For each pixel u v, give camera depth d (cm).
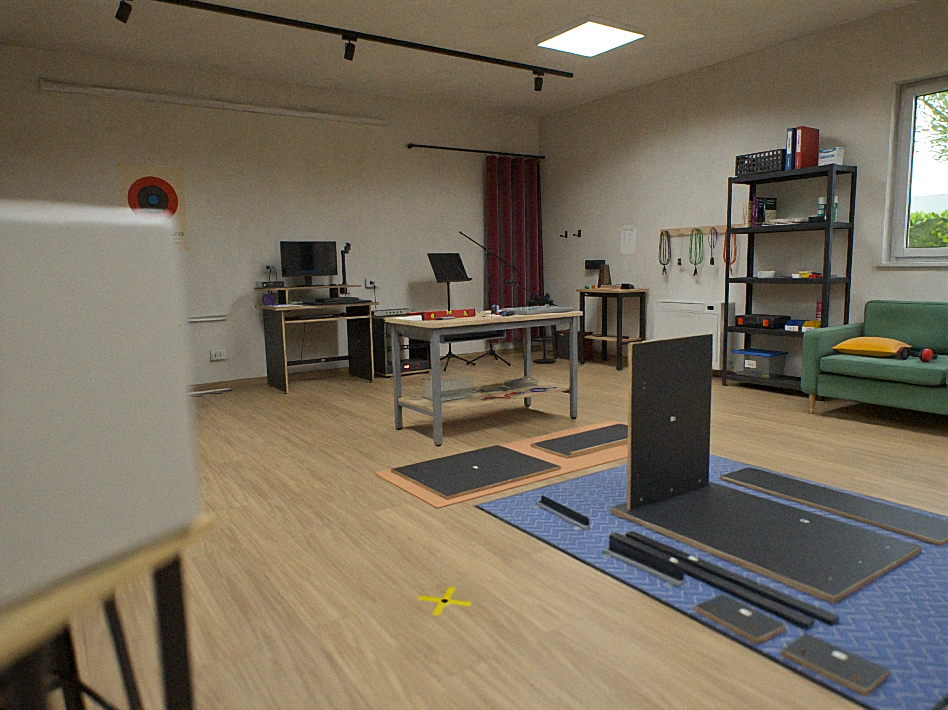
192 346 586.2
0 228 52.2
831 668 170.8
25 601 56.3
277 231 618.5
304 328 607.9
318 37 491.0
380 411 494.6
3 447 53.0
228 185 589.7
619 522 274.0
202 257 583.4
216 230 587.8
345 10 440.4
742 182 552.2
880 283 484.5
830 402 490.3
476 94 667.2
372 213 671.1
